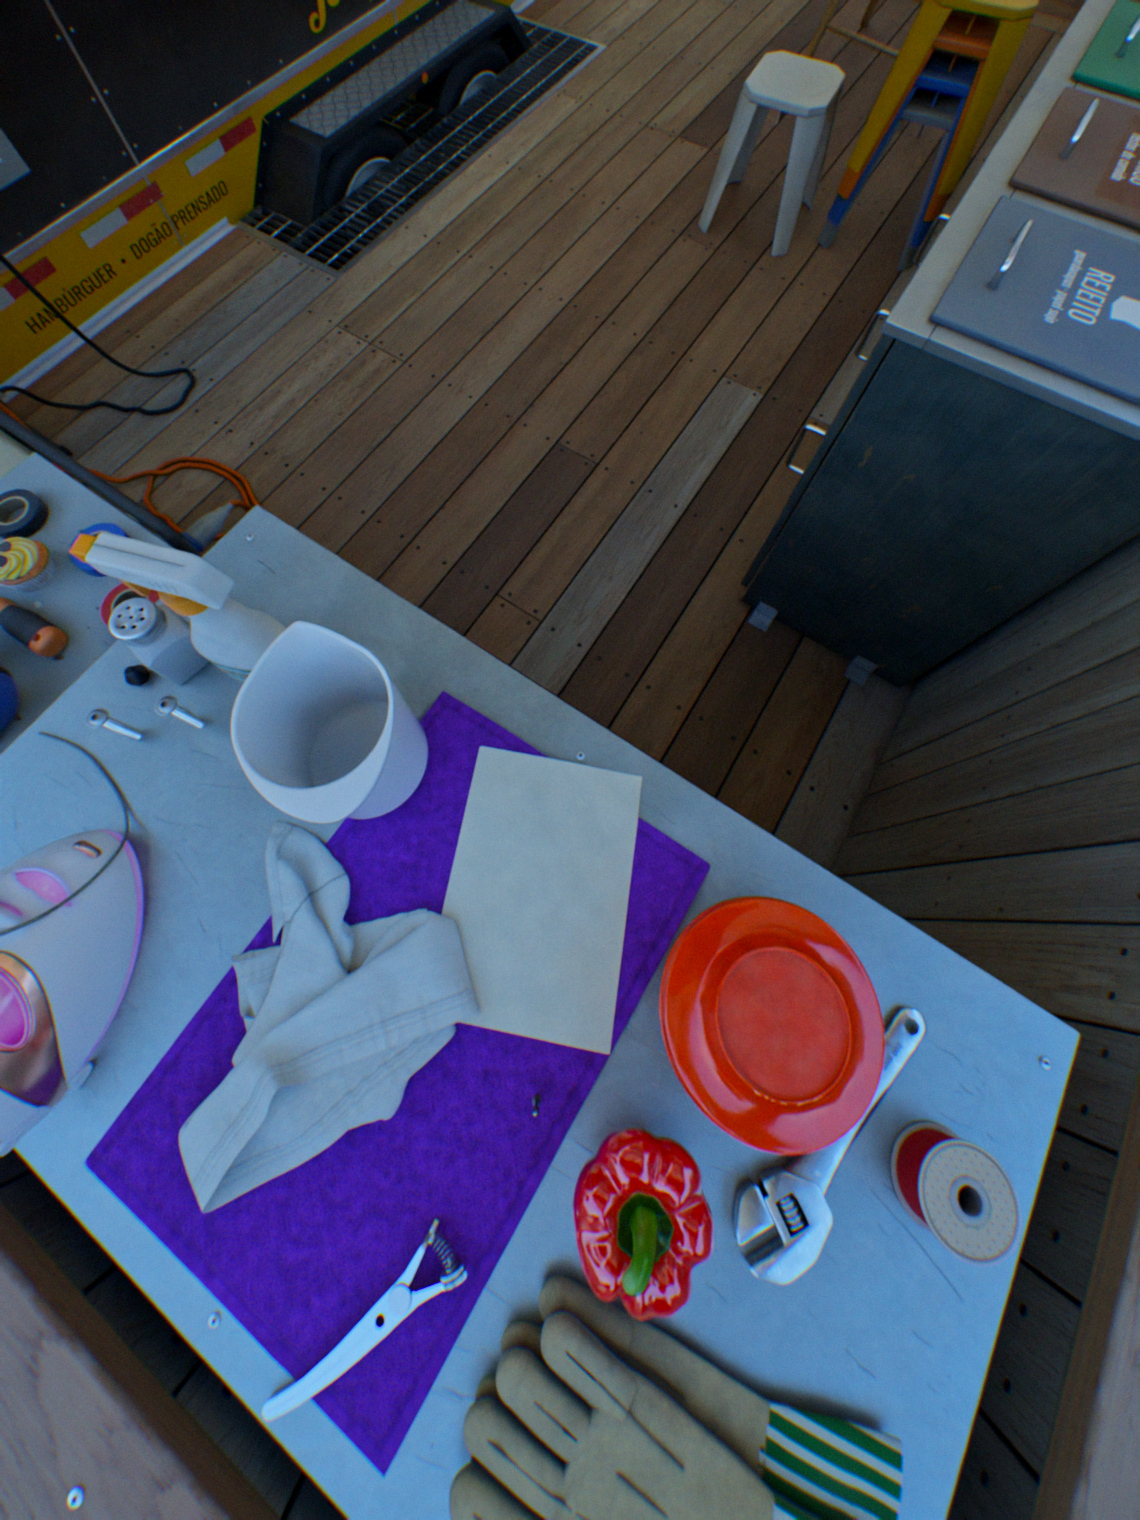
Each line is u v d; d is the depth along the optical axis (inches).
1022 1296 20.62
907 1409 16.95
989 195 41.39
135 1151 19.17
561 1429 15.91
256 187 96.26
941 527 46.26
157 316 87.66
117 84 75.71
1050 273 37.54
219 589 18.70
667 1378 16.82
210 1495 15.96
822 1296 17.88
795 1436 16.36
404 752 20.04
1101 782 30.76
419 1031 19.71
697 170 100.25
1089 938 26.24
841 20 118.52
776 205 96.61
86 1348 17.09
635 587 69.91
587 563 71.17
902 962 21.27
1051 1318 19.45
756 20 118.70
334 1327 17.55
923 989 20.94
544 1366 16.68
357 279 90.44
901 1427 16.81
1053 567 43.49
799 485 51.23
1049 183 41.00
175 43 78.50
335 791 17.25
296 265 91.72
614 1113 19.63
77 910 20.18
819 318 86.73
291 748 21.74
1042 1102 19.67
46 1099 18.68
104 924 20.57
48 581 30.82
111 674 25.66
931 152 101.89
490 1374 17.27
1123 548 41.30
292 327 86.60
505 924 21.64
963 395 37.87
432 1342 17.41
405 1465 16.58
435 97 108.00
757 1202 18.31
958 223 40.27
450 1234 18.34
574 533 72.83
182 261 92.03
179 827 23.20
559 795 23.39
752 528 72.95
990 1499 18.24
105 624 29.95
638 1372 16.85
